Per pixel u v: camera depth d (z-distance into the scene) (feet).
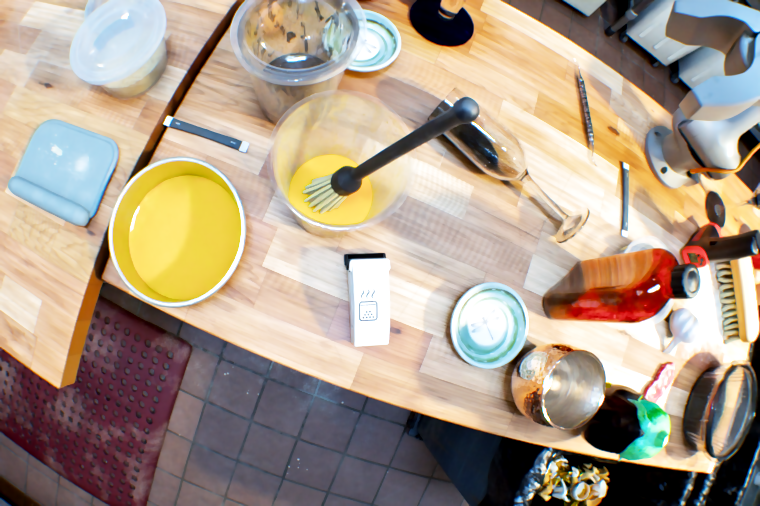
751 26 0.690
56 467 3.502
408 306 1.555
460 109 0.871
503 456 2.136
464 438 2.960
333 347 1.491
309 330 1.482
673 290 1.038
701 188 1.943
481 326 1.568
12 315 1.191
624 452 1.256
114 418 3.763
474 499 2.366
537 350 1.459
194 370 4.058
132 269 1.335
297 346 1.469
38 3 1.302
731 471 2.515
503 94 1.727
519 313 1.572
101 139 1.319
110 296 3.955
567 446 1.619
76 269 1.276
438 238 1.602
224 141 1.472
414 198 1.601
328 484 4.172
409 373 1.530
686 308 1.826
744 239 1.405
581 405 1.439
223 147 1.490
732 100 0.776
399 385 1.518
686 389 1.786
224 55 1.524
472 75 1.709
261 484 4.039
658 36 4.922
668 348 1.732
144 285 1.341
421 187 1.610
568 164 1.751
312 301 1.495
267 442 4.114
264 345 1.448
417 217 1.595
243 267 1.463
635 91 1.908
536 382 1.336
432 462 4.404
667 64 5.367
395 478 4.311
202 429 3.999
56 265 1.258
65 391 3.701
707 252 1.628
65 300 1.254
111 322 3.886
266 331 1.454
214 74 1.509
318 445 4.213
